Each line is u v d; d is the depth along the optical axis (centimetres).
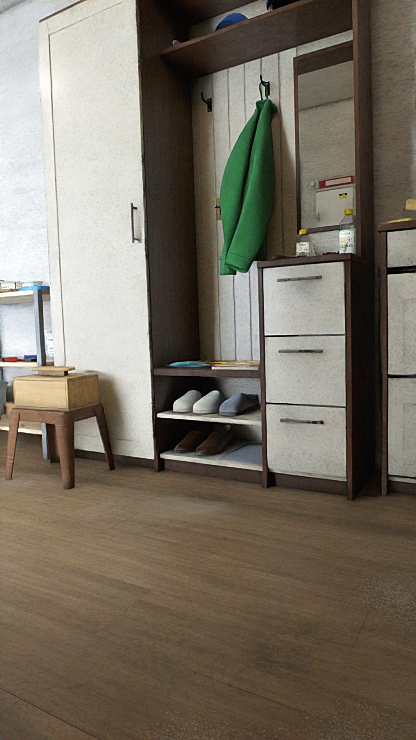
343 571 121.5
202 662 89.9
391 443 171.1
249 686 83.4
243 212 192.6
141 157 197.6
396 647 92.1
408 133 187.0
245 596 111.8
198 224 233.5
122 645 95.6
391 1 185.5
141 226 200.5
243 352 227.2
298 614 104.0
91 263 216.4
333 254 164.5
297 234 209.5
